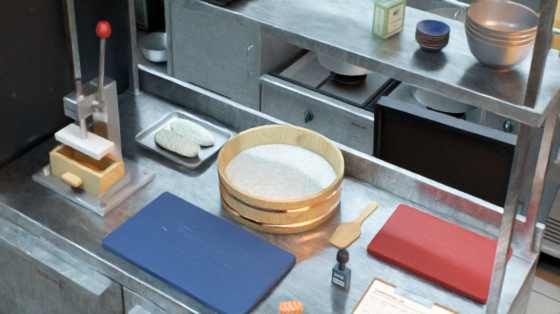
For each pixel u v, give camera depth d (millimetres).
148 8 4765
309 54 4184
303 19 1940
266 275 1960
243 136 2323
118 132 2281
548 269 3492
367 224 2161
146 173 2285
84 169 2183
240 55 3879
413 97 3928
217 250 2030
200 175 2321
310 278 1980
